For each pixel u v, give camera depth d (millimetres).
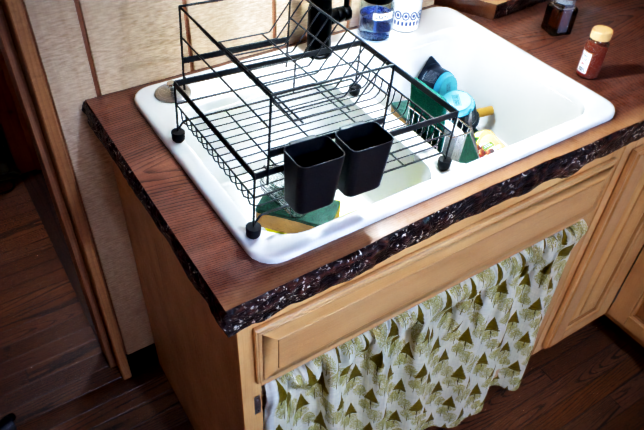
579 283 1641
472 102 1464
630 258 1745
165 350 1715
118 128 1212
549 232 1358
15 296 2091
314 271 966
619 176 1416
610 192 1443
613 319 1948
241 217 1028
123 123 1224
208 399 1408
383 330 1221
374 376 1300
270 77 1342
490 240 1215
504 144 1522
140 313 1748
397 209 1062
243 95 1311
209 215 1046
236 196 1382
